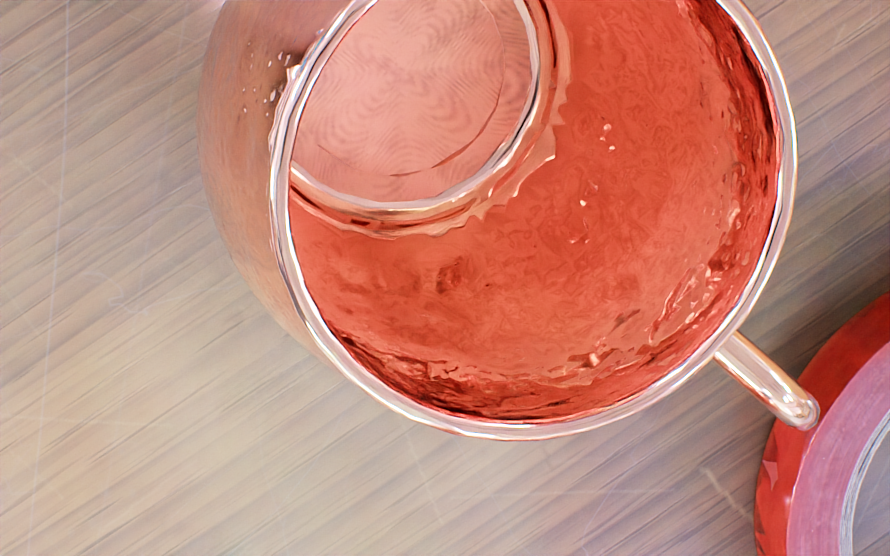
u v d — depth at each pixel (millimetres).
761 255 355
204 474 445
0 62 412
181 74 421
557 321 407
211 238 432
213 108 358
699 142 400
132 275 430
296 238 419
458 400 380
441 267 428
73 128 419
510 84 436
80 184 422
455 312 417
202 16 419
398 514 459
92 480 440
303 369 444
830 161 461
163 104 422
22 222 421
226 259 434
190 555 449
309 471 451
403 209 438
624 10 413
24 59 413
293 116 328
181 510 446
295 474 450
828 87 456
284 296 344
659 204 409
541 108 438
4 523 437
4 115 415
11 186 419
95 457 438
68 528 441
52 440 435
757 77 363
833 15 452
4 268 423
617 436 466
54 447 436
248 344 440
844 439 460
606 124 426
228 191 352
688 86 403
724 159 390
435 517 461
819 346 472
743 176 380
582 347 395
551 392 380
